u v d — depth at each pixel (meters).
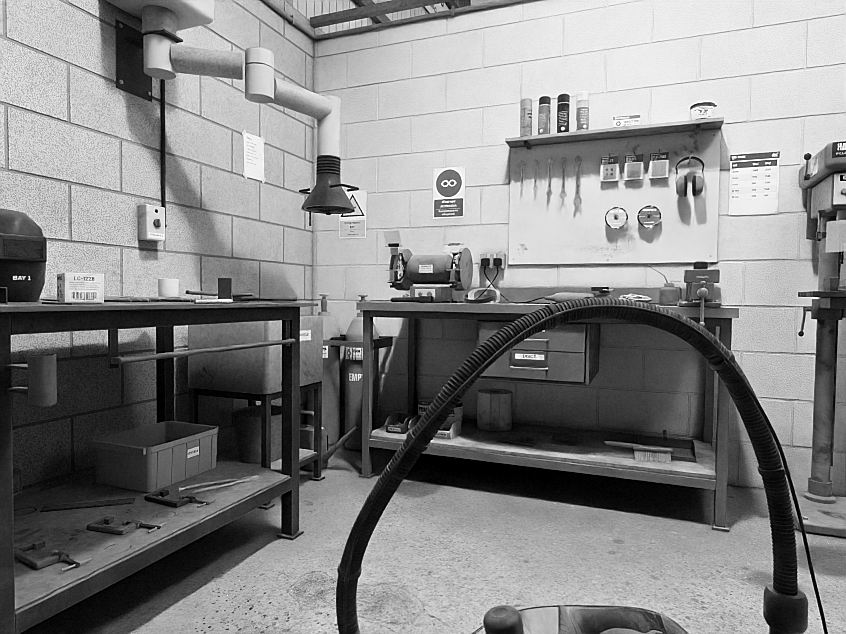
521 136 3.051
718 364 0.816
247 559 1.965
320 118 2.735
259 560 1.958
